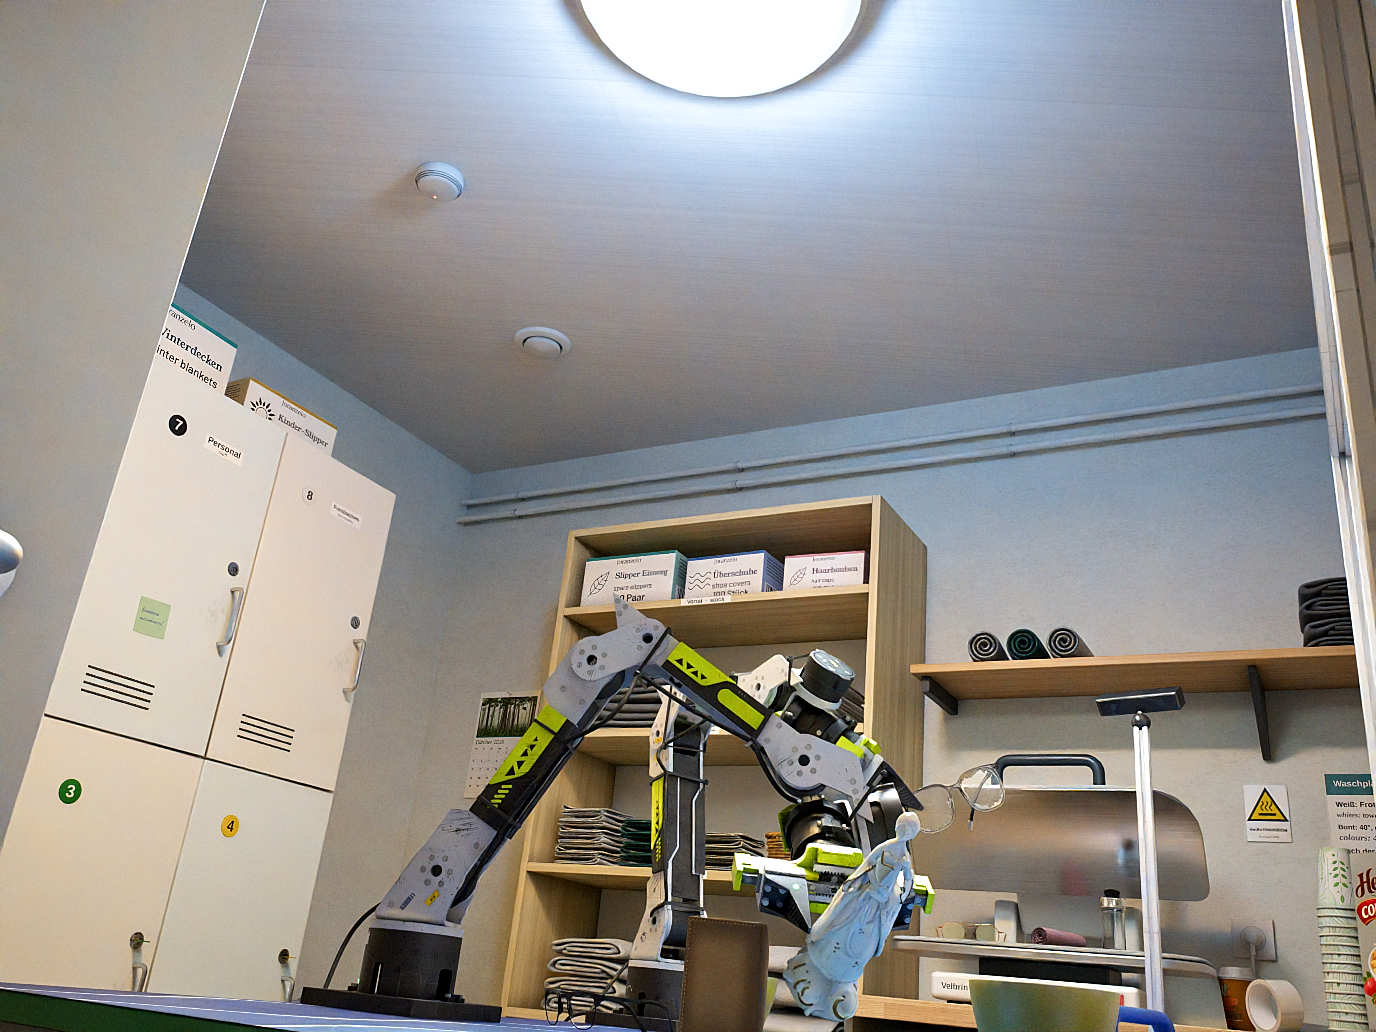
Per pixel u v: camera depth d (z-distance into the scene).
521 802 1.206
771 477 3.620
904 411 3.537
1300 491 2.905
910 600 3.144
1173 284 2.836
